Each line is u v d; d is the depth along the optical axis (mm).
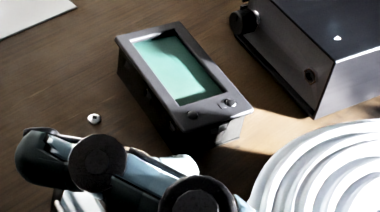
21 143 209
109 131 381
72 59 421
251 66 440
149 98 384
